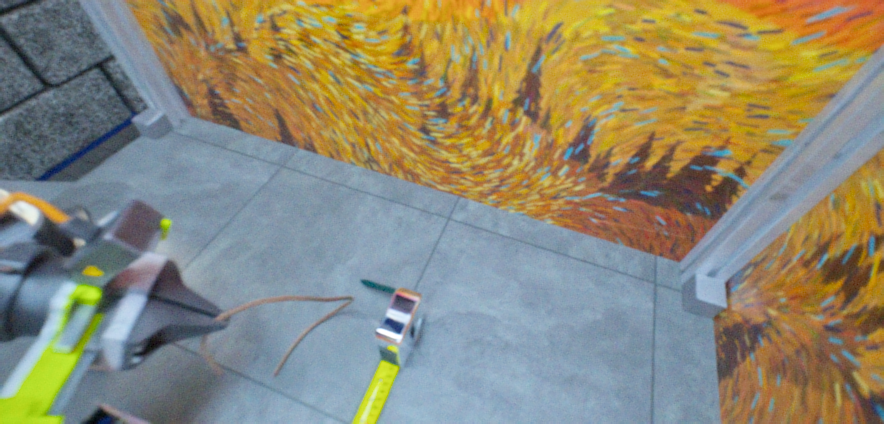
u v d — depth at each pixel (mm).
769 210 404
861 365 287
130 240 242
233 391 429
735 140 404
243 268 530
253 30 532
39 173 1740
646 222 526
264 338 468
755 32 332
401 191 631
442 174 603
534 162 521
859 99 314
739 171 426
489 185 583
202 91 672
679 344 478
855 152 335
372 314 492
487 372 450
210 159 666
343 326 481
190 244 552
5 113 1585
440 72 473
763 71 350
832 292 332
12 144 1624
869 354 283
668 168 455
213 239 559
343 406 422
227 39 561
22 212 481
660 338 483
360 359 455
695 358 468
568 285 527
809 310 350
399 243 564
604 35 376
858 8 298
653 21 353
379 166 645
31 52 1586
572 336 481
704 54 357
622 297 518
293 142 683
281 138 687
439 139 553
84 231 238
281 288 512
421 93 506
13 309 246
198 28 566
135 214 255
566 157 496
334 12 466
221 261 536
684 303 508
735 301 465
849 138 329
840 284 326
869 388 276
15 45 1558
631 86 402
